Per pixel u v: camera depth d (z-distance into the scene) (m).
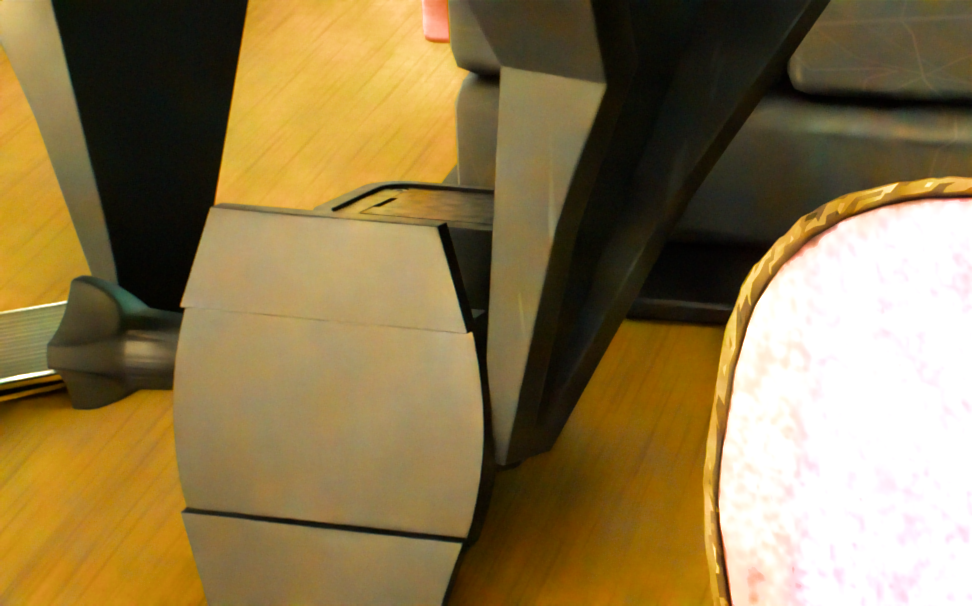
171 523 0.384
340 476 0.353
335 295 0.346
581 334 0.353
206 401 0.355
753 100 0.350
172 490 0.393
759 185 0.458
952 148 0.449
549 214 0.330
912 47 0.443
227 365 0.353
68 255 0.476
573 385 0.354
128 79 0.382
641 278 0.354
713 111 0.349
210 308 0.350
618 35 0.312
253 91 0.558
